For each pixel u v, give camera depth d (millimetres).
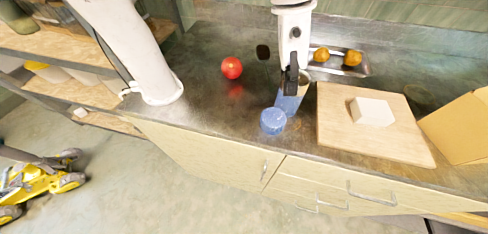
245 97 488
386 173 360
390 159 372
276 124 388
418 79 544
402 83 532
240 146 447
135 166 1256
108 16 271
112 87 962
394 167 368
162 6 783
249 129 422
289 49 269
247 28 736
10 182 1044
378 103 413
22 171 960
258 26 727
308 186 600
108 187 1166
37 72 987
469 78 550
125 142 1375
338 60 599
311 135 414
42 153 1310
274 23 699
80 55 636
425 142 388
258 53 602
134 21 301
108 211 1079
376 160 377
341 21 629
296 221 1057
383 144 384
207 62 586
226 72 485
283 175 567
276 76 545
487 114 314
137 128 550
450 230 940
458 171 364
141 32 323
